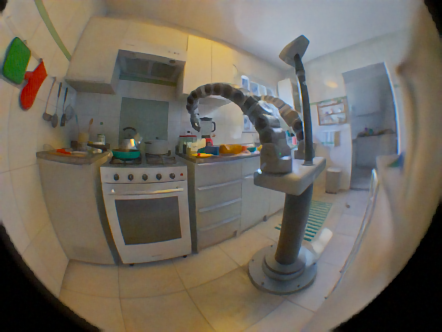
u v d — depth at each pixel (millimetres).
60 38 442
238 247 892
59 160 431
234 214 1043
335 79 1873
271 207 1316
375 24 801
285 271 440
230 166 1083
